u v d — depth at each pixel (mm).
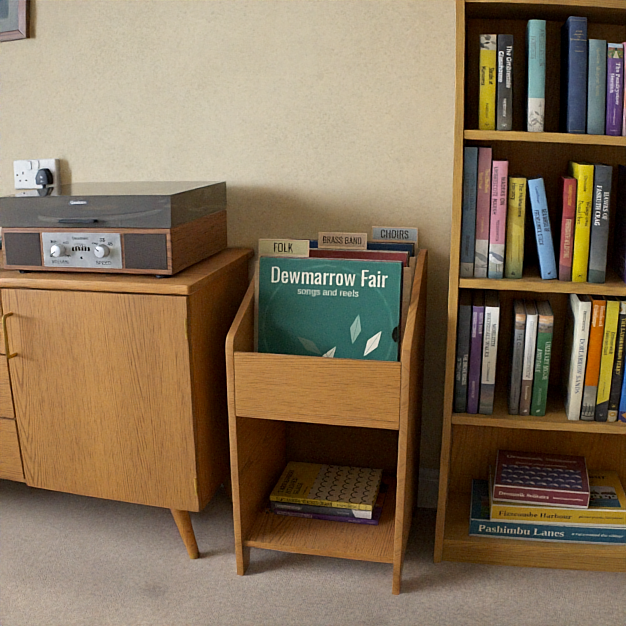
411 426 1639
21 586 1645
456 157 1521
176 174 1968
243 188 1938
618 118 1451
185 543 1788
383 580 1713
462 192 1582
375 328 1625
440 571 1744
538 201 1537
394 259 1719
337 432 2031
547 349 1616
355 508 1787
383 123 1816
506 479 1755
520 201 1545
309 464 1995
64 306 1629
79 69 1948
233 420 1625
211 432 1747
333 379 1548
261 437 1831
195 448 1653
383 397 1535
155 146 1960
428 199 1841
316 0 1768
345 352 1647
